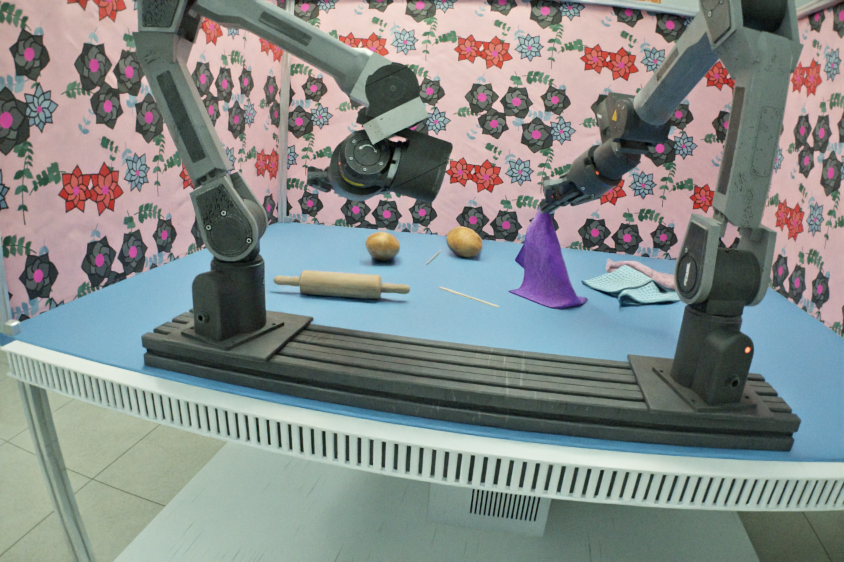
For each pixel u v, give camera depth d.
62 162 0.718
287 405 0.541
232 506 1.092
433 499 1.088
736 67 0.424
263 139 1.398
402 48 1.383
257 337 0.587
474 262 1.208
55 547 1.093
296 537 1.023
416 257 1.220
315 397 0.548
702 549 1.006
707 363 0.480
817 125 0.956
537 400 0.504
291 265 1.083
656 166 1.341
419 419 0.530
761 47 0.393
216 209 0.531
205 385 0.560
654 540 1.047
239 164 1.290
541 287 0.965
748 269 0.470
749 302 0.485
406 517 1.119
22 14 0.571
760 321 0.900
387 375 0.534
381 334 0.641
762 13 0.412
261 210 0.605
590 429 0.502
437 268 1.133
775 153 0.427
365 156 0.564
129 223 0.907
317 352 0.576
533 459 0.474
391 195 1.495
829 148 0.908
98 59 0.752
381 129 0.540
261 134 1.382
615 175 0.780
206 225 0.534
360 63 0.527
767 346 0.772
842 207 0.858
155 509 1.328
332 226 1.538
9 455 1.407
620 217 1.395
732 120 0.441
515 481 0.484
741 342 0.458
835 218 0.883
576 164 0.817
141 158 0.915
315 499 1.153
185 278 0.945
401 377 0.532
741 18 0.401
